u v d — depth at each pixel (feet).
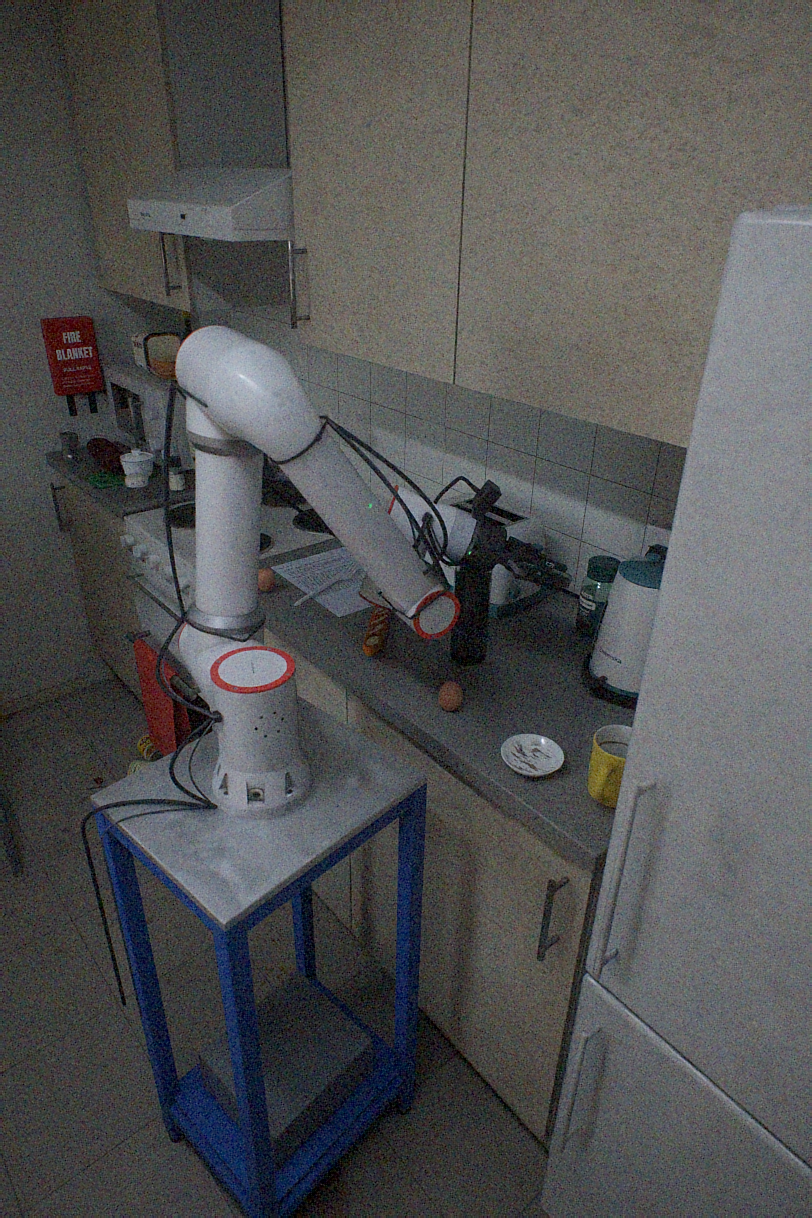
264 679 3.459
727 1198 3.428
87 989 6.128
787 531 2.319
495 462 5.955
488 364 4.289
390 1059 5.192
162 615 6.951
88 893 6.940
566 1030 4.257
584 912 3.784
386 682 4.663
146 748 8.376
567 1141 4.116
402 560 3.544
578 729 4.300
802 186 2.860
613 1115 3.897
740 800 2.738
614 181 3.409
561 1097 4.226
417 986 4.765
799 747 2.502
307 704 4.479
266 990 6.147
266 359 3.009
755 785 2.672
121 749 8.688
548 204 3.697
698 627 2.656
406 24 4.029
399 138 4.298
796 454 2.232
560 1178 4.482
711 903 2.985
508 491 5.941
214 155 6.395
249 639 3.797
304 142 4.924
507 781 3.910
